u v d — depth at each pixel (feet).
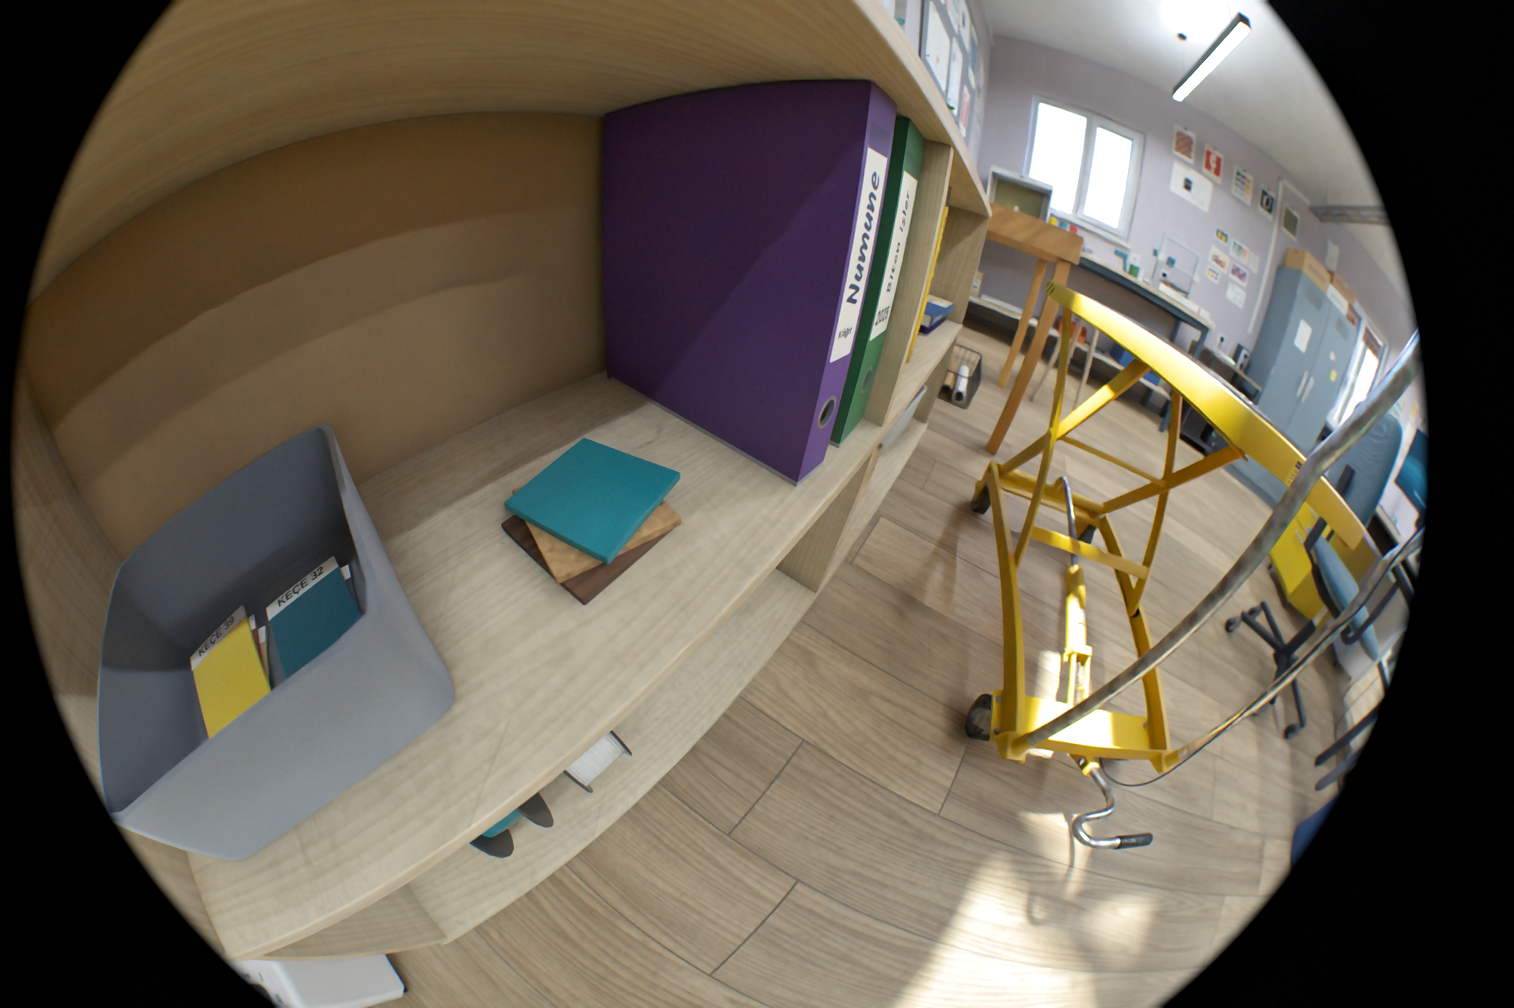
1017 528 2.979
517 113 0.838
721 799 1.392
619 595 0.806
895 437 3.354
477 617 0.705
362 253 0.712
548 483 0.955
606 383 1.575
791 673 1.969
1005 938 0.537
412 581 0.737
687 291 1.114
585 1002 0.443
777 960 0.710
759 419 1.134
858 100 0.566
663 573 0.865
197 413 0.420
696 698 1.597
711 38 0.437
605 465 1.032
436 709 0.489
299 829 0.204
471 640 0.659
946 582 2.506
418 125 0.639
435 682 0.482
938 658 2.019
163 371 0.291
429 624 0.663
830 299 0.832
